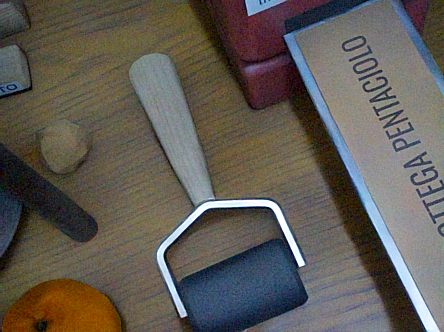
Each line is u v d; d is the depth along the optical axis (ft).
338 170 1.284
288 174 1.298
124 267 1.284
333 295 1.204
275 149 1.320
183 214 1.303
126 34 1.471
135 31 1.470
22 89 1.447
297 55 1.107
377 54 1.081
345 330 1.180
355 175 1.019
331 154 1.298
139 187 1.338
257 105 1.324
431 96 1.041
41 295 1.128
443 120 1.025
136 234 1.304
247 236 1.267
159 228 1.301
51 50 1.486
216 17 1.277
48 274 1.304
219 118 1.364
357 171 1.021
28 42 1.503
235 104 1.369
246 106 1.364
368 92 1.060
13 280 1.311
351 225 1.243
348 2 1.103
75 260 1.305
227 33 1.148
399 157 1.015
